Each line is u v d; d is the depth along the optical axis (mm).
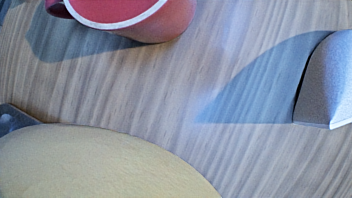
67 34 225
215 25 205
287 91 204
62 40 227
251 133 215
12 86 247
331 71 142
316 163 209
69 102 236
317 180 211
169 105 221
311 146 208
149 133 228
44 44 231
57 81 235
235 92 211
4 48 242
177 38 211
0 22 1178
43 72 236
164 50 215
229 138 218
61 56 230
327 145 205
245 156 218
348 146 201
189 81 216
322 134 204
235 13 201
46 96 239
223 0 201
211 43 208
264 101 209
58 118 241
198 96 216
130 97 225
